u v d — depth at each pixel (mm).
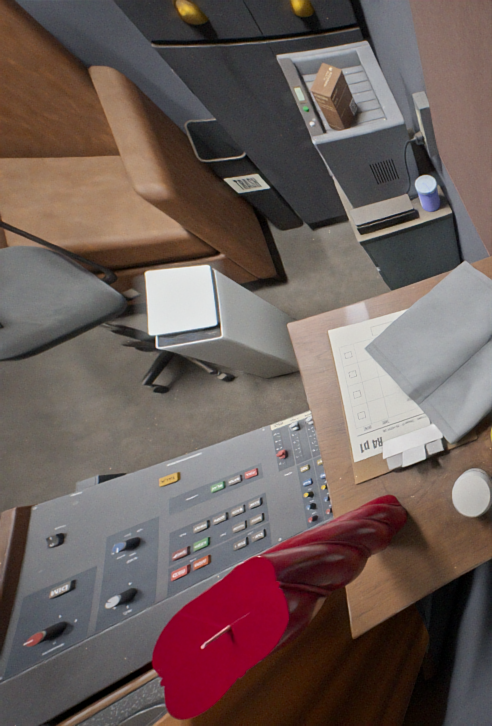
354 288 1792
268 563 174
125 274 1485
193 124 1596
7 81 1351
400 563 346
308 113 889
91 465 1465
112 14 1403
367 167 956
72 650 536
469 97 459
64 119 1432
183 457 695
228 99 1353
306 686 305
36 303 1145
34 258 1198
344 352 431
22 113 1409
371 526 270
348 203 1080
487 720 411
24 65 1330
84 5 1382
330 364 430
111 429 1515
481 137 467
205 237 1409
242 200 1740
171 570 627
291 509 656
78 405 1552
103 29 1424
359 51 970
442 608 637
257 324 1383
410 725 471
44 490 1437
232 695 261
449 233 1160
